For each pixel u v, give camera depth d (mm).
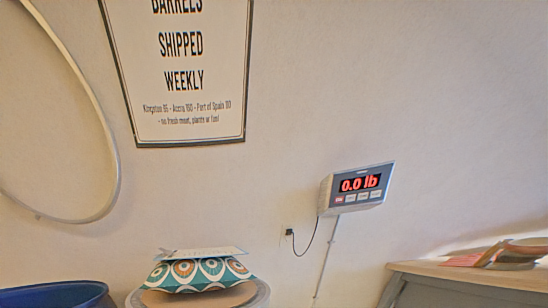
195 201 869
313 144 794
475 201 931
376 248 1003
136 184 837
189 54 687
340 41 699
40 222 911
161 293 684
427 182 883
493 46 744
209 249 705
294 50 697
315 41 694
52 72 714
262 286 703
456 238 1001
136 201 866
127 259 995
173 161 801
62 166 814
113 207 858
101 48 690
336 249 997
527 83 789
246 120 747
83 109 743
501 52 752
